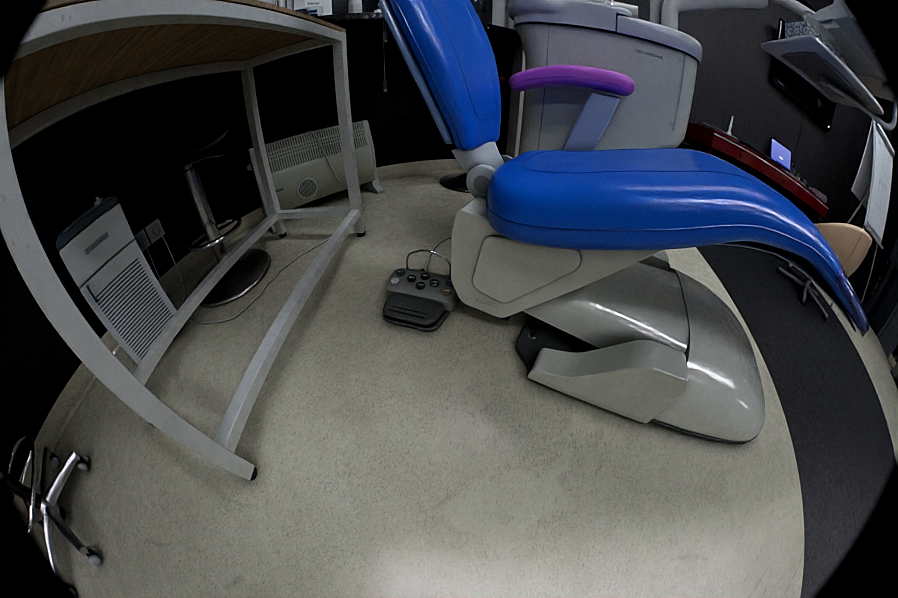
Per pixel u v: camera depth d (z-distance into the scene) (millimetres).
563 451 499
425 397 619
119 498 199
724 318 516
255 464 438
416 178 1839
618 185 364
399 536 366
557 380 584
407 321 785
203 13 177
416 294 822
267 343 555
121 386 165
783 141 929
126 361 551
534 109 849
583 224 399
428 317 748
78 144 262
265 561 268
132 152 530
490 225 578
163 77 354
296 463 461
